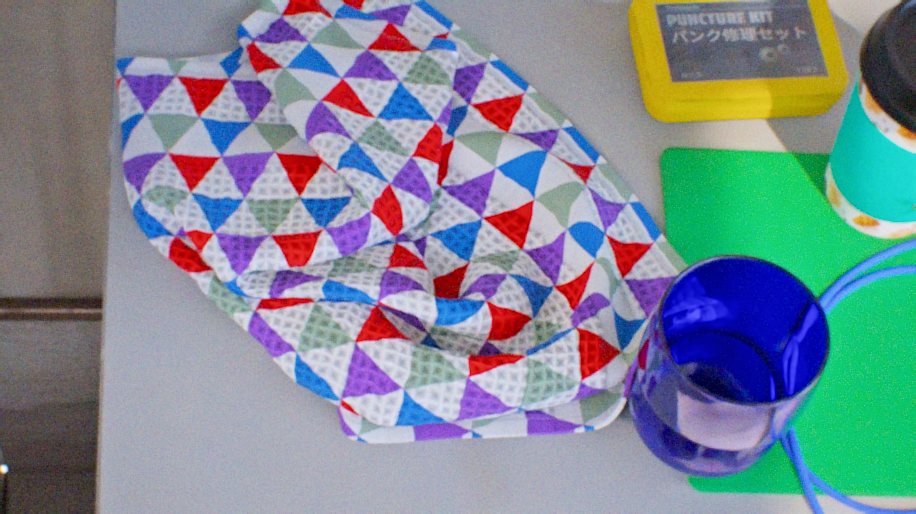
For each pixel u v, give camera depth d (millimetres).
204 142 1041
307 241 993
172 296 1008
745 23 1103
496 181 1059
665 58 1084
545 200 1048
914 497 997
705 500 984
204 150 1037
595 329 987
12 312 1560
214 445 969
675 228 1059
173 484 956
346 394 968
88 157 1396
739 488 985
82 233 1486
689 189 1073
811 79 1088
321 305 988
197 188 1018
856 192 1044
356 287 980
